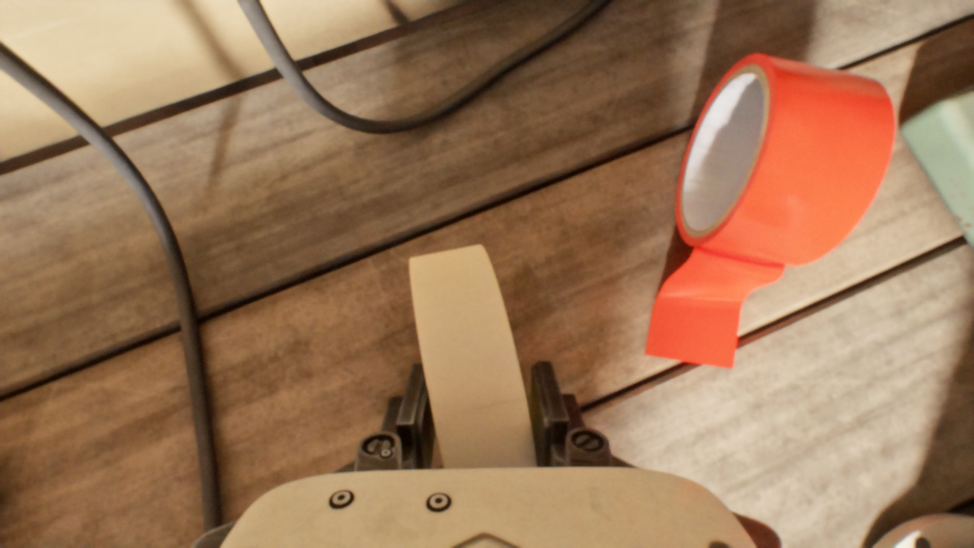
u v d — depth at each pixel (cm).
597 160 29.7
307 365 26.5
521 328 27.2
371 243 27.9
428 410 16.2
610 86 30.4
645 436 26.2
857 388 27.1
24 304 26.6
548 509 9.2
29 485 24.8
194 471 25.2
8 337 26.3
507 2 31.4
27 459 25.1
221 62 27.8
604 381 26.8
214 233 27.8
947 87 31.2
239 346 26.6
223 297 27.0
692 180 28.3
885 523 25.7
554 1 31.6
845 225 21.0
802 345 27.5
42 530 24.4
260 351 26.5
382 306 27.2
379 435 14.0
